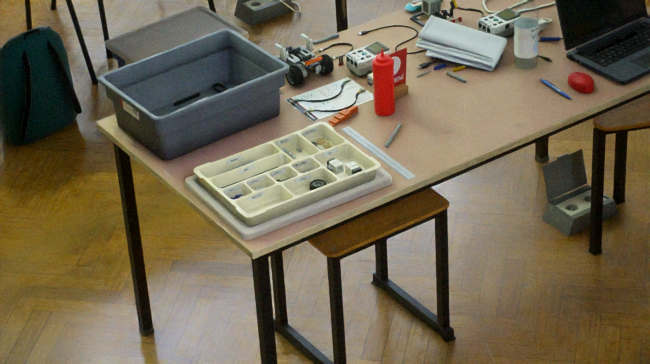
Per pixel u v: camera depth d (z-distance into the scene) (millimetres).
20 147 6042
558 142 5871
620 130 5089
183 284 5296
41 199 5749
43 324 5164
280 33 6655
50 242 5531
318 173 4371
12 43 5873
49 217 5654
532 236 5409
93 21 6830
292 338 4995
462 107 4684
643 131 5900
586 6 4892
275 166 4448
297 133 4518
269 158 4428
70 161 5944
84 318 5178
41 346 5074
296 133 4518
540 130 4564
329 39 5056
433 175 4406
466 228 5466
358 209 4303
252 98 4596
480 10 5145
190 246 5468
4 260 5460
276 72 4597
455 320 5068
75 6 6951
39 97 5995
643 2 5011
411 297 5115
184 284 5296
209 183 4338
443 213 4771
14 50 5871
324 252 4600
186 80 4792
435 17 4948
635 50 4871
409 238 5437
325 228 4266
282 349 4998
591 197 5212
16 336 5121
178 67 4762
